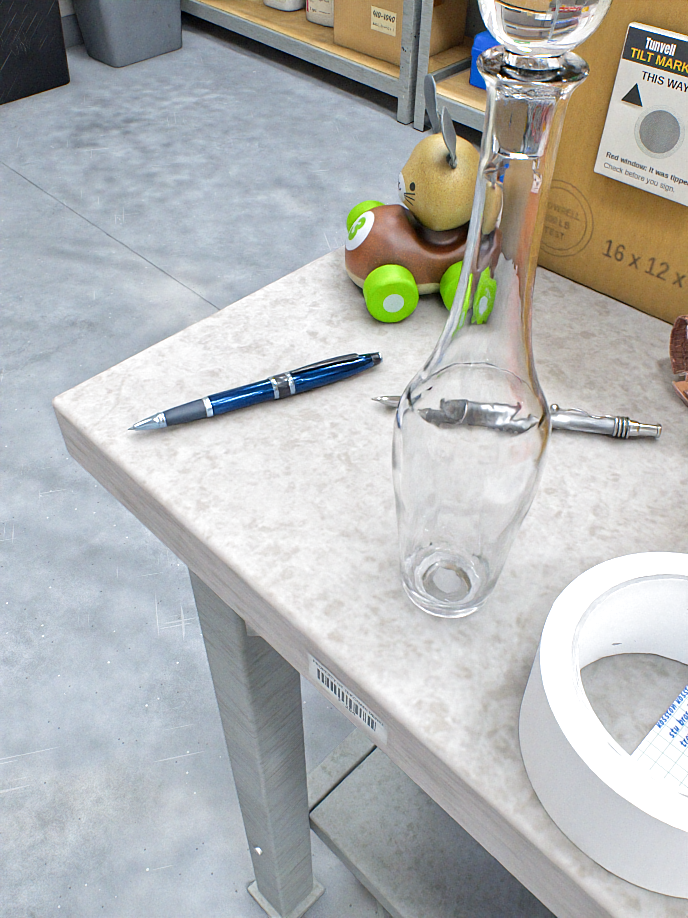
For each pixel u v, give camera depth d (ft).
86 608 4.178
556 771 0.847
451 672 1.026
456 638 1.060
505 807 0.912
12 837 3.395
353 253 1.535
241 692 1.888
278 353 1.466
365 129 8.099
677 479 1.259
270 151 7.750
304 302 1.575
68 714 3.775
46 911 3.202
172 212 6.946
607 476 1.262
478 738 0.966
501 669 1.029
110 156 7.652
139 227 6.773
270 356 1.460
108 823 3.437
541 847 0.887
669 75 1.274
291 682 1.999
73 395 1.383
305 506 1.215
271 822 2.441
